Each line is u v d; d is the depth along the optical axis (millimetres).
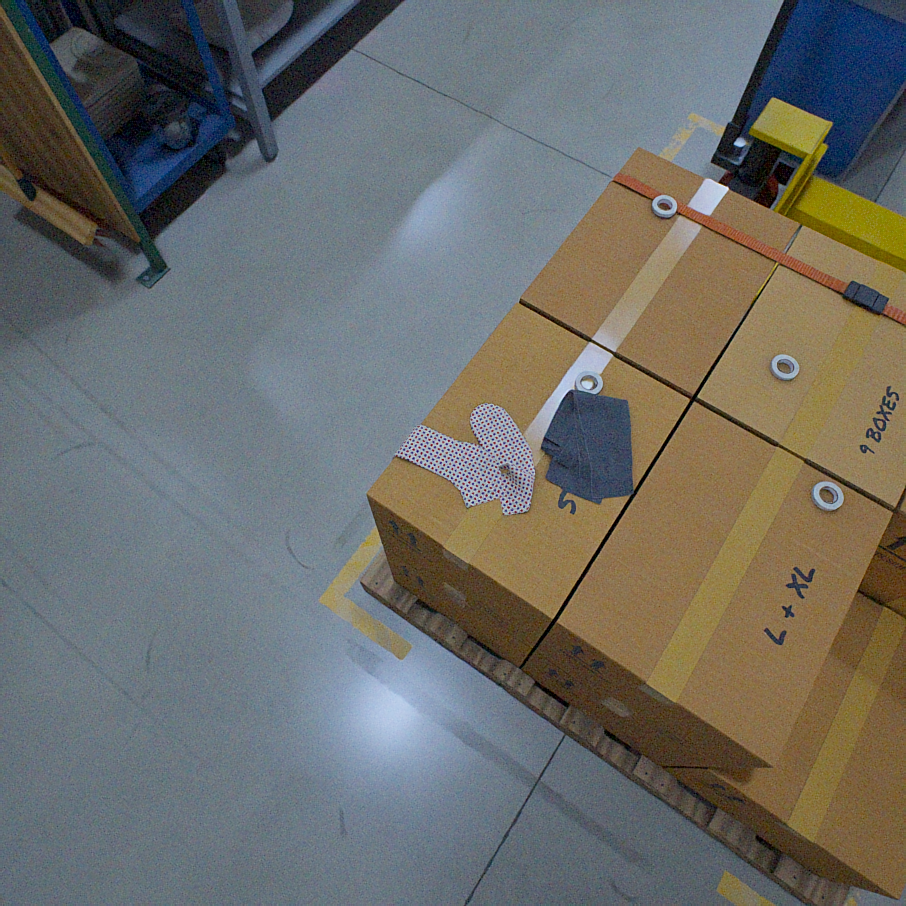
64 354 2115
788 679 1038
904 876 1199
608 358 1259
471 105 2530
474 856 1585
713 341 1273
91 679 1740
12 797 1634
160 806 1626
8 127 1966
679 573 1102
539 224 2313
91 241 1977
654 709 1140
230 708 1712
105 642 1776
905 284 1323
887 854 1212
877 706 1309
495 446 1187
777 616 1075
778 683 1036
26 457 1980
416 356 2112
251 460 1976
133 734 1689
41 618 1800
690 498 1152
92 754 1671
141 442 1999
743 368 1250
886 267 1338
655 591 1091
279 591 1828
